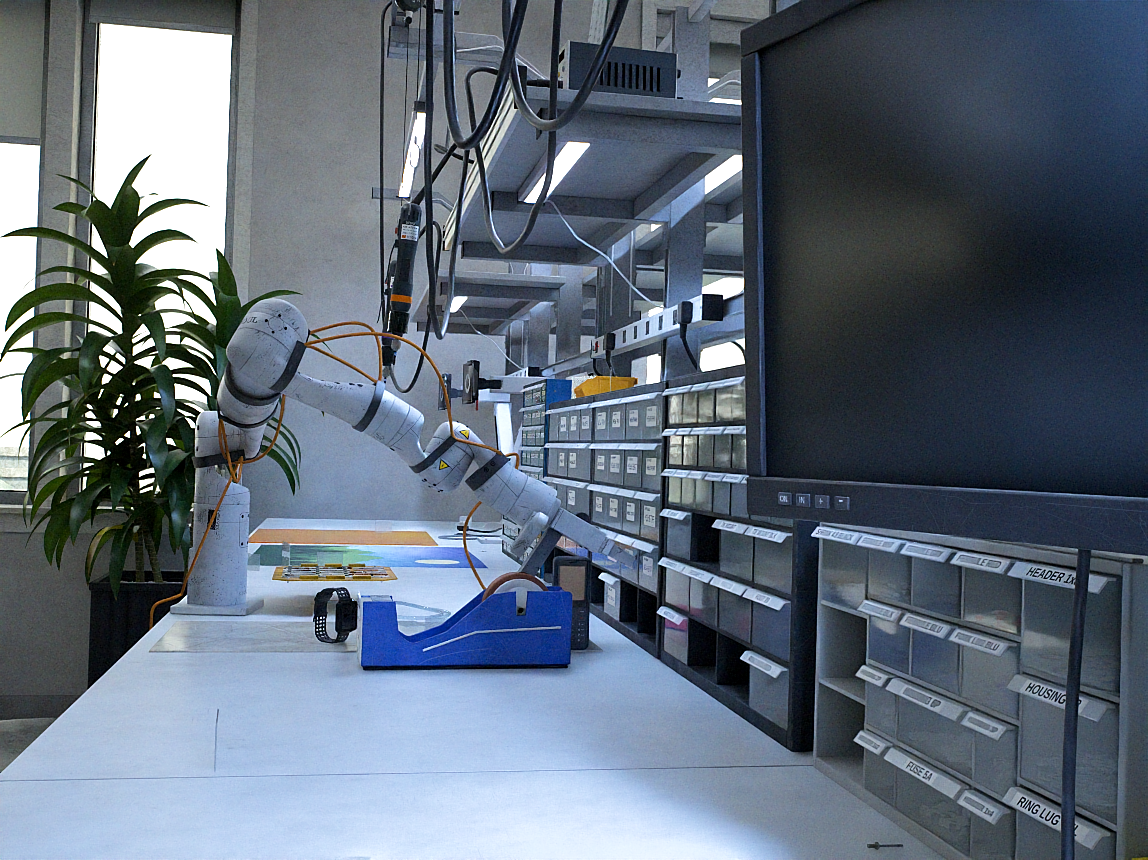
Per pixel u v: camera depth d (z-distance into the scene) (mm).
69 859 840
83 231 4914
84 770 1064
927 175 684
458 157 2317
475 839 909
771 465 817
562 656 1630
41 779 1033
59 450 4168
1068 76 597
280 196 4894
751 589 1324
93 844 872
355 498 4939
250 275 4870
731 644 1459
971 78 653
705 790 1061
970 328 657
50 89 4777
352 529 4146
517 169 2121
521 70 1688
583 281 3595
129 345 4223
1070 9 596
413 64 4998
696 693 1489
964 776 875
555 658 1628
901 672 978
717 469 1477
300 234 4908
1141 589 698
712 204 2381
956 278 666
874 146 722
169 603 4147
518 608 1620
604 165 2072
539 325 4166
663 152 1970
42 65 4837
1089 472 591
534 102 1708
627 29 5168
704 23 2379
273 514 4878
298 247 4906
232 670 1546
